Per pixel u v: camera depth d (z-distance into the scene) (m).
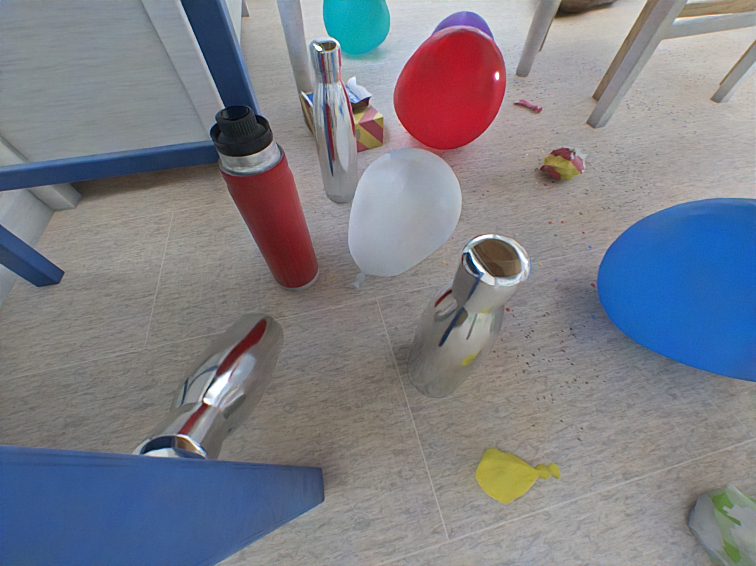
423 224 0.383
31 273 0.454
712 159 0.647
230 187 0.309
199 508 0.096
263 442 0.347
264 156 0.287
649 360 0.394
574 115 0.766
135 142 0.529
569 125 0.738
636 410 0.359
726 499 0.278
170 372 0.397
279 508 0.171
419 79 0.539
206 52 0.277
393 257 0.401
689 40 1.052
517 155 0.669
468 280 0.178
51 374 0.399
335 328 0.430
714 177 0.611
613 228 0.534
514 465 0.305
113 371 0.399
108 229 0.557
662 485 0.316
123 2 0.389
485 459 0.306
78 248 0.530
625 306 0.344
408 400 0.371
